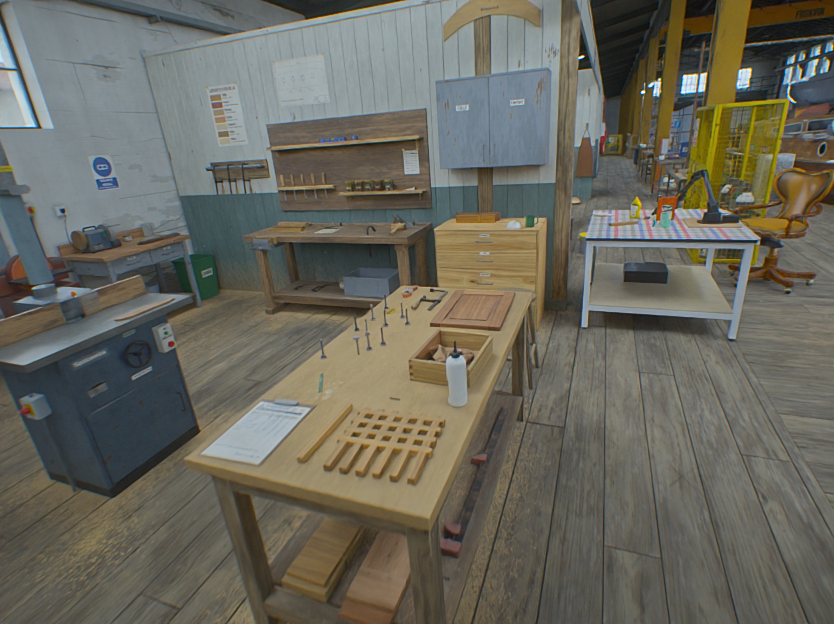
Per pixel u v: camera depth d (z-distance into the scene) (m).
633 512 2.063
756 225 4.334
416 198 4.473
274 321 4.674
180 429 2.758
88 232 4.330
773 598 1.655
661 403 2.836
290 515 2.197
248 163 5.026
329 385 1.733
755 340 3.526
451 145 3.888
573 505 2.127
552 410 2.851
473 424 1.457
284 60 4.461
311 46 4.315
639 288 4.122
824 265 5.062
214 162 5.187
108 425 2.340
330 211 4.897
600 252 6.251
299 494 1.244
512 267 3.832
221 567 1.950
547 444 2.549
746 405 2.754
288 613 1.581
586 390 3.037
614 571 1.799
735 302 3.439
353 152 4.535
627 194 11.014
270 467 1.312
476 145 3.814
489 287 3.973
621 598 1.695
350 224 4.810
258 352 3.988
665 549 1.874
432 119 4.158
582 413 2.799
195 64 4.835
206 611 1.767
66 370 2.136
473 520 1.860
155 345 2.563
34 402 2.211
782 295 4.335
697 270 4.481
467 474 2.113
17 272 3.672
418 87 4.100
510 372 3.336
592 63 6.413
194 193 5.484
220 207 5.419
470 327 2.131
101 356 2.284
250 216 5.308
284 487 1.256
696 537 1.917
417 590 1.275
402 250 4.036
